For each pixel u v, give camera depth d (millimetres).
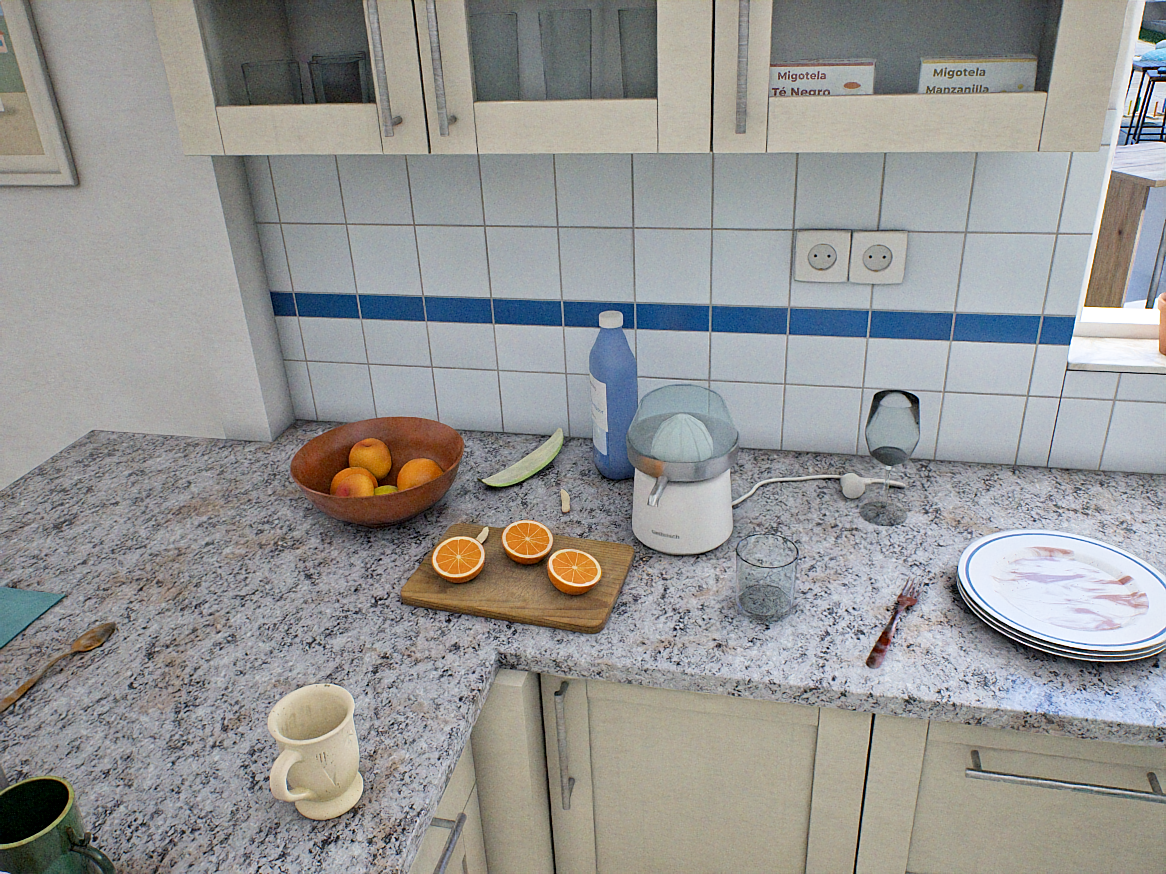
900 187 1451
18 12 1639
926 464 1626
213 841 985
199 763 1083
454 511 1558
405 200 1642
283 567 1433
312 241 1718
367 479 1485
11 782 1070
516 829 1344
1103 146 1365
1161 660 1164
